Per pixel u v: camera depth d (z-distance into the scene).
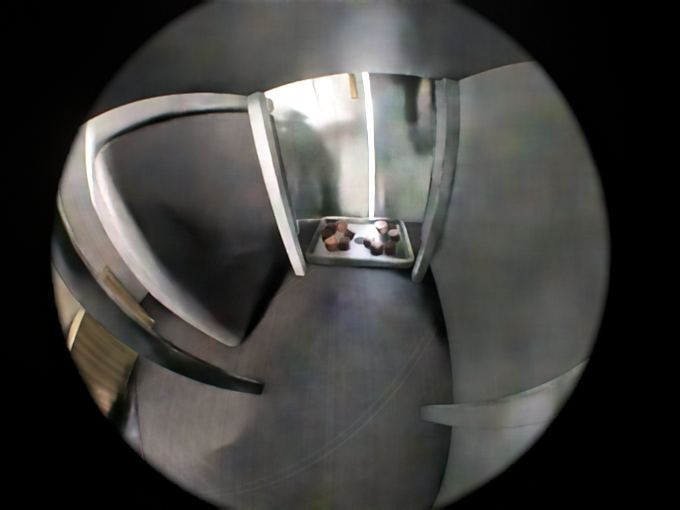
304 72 0.127
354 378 0.223
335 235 0.541
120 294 0.184
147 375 0.155
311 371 0.239
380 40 0.055
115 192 0.057
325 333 0.298
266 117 0.196
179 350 0.091
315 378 0.229
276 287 0.402
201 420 0.128
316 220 0.648
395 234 0.447
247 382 0.176
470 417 0.056
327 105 0.355
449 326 0.247
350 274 0.412
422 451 0.089
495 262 0.144
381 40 0.055
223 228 0.246
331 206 0.588
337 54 0.086
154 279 0.128
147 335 0.061
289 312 0.342
